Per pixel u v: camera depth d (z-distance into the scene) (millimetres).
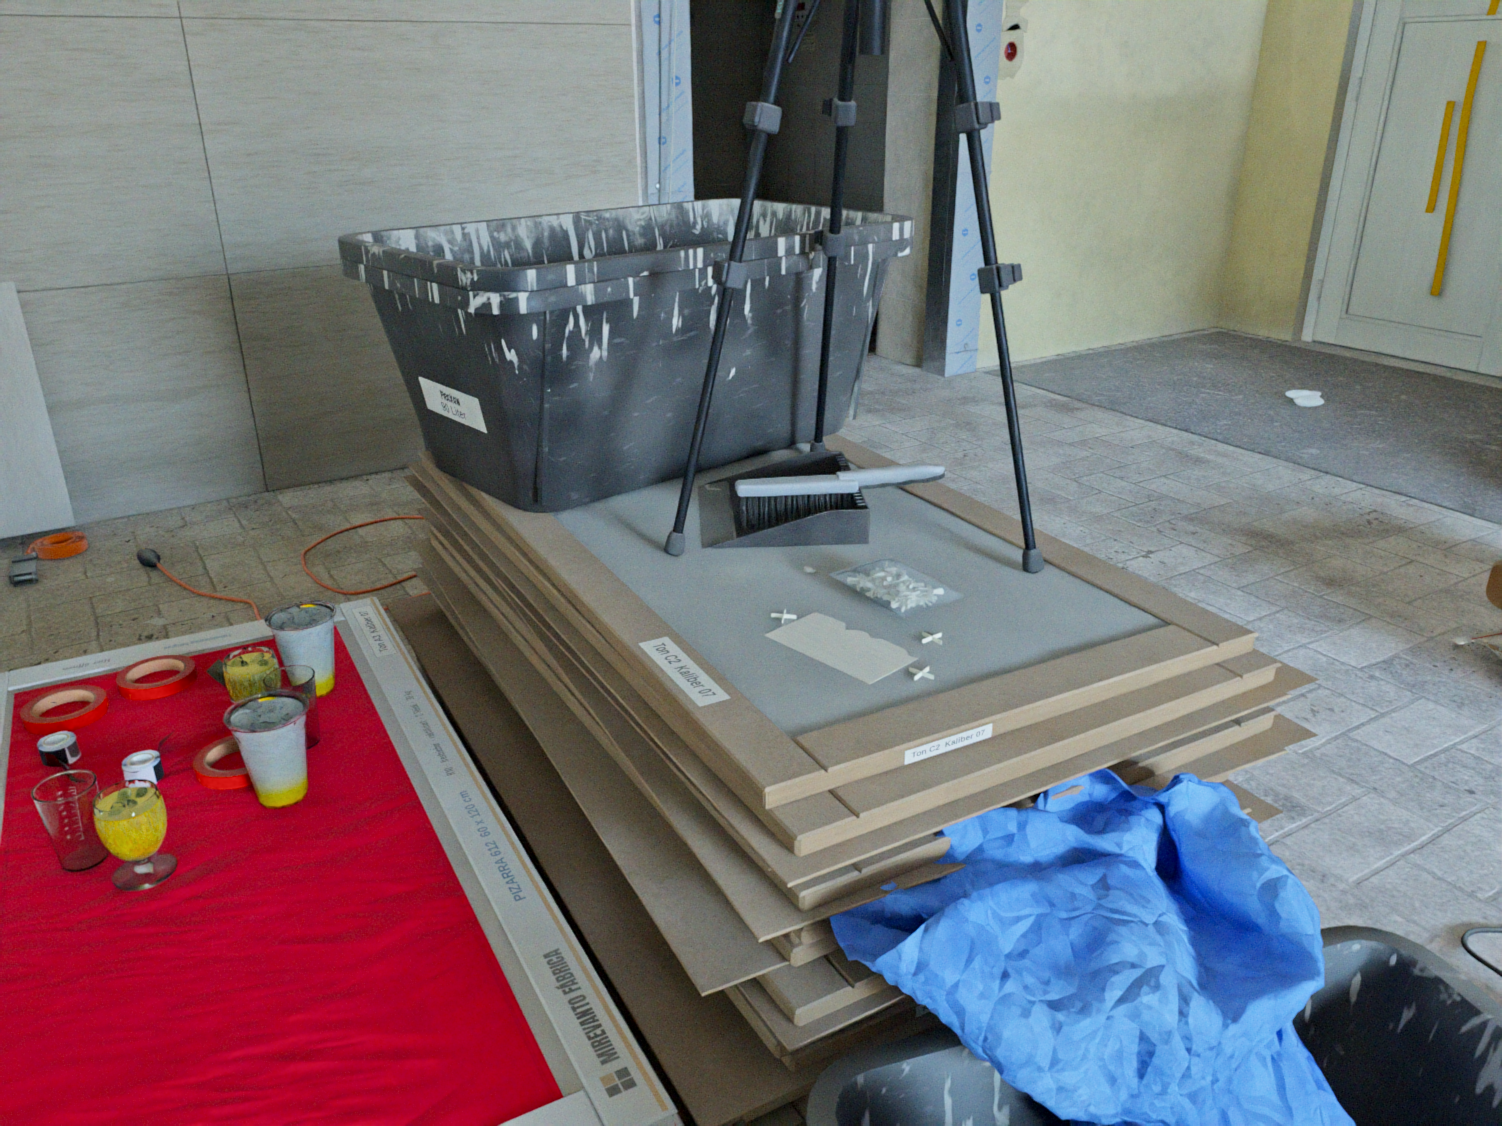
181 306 2927
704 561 1423
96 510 2982
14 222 2684
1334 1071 1161
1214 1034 875
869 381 4300
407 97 3044
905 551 1448
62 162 2694
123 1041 1064
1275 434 3631
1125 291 4776
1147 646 1196
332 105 2955
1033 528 1368
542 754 1585
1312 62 4541
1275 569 2658
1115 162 4499
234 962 1158
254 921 1214
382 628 1848
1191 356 4627
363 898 1247
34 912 1230
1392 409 3888
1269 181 4803
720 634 1238
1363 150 4501
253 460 3147
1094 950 924
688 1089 1061
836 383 1845
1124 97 4409
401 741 1543
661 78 3347
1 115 2604
